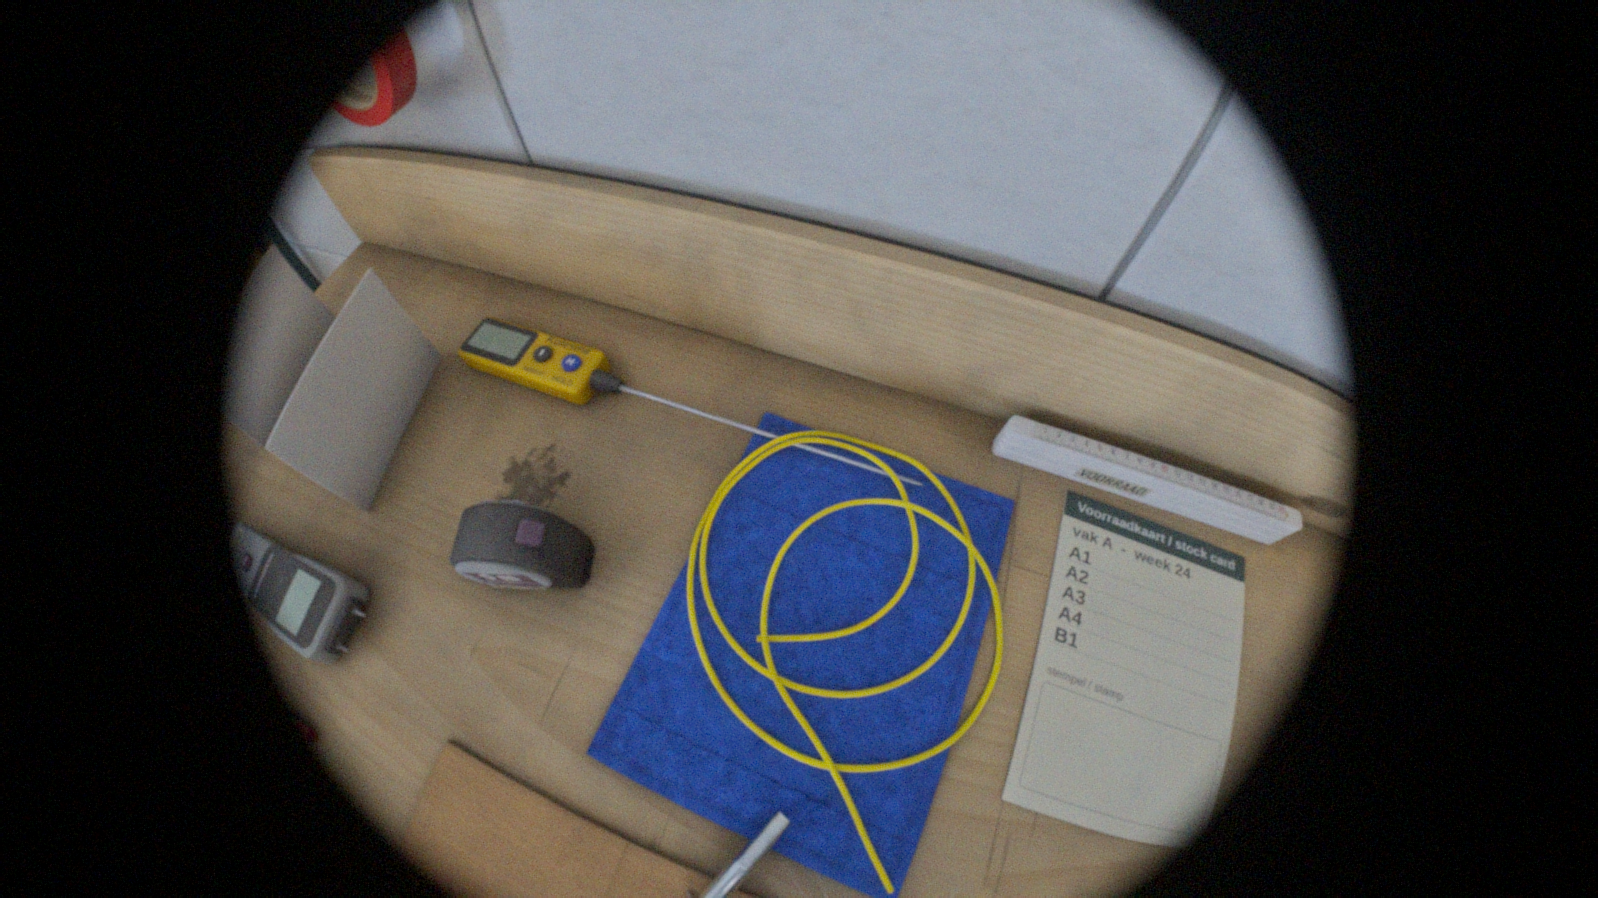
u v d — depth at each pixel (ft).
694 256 1.133
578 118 1.055
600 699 0.934
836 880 0.777
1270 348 0.904
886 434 1.226
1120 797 0.832
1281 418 0.883
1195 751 0.862
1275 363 0.942
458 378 1.307
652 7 0.796
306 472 0.920
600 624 1.004
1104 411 1.078
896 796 0.843
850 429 1.232
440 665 0.953
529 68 0.973
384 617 0.995
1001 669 0.964
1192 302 0.906
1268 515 0.999
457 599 1.021
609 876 0.772
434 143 1.255
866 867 0.786
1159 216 0.814
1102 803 0.830
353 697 0.908
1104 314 0.903
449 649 0.970
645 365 1.326
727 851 0.812
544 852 0.785
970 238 0.991
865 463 1.171
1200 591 1.023
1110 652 0.968
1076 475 1.145
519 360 1.236
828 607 1.012
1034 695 0.932
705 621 0.994
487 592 1.031
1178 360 0.886
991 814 0.837
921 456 1.196
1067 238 0.909
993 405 1.203
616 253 1.217
